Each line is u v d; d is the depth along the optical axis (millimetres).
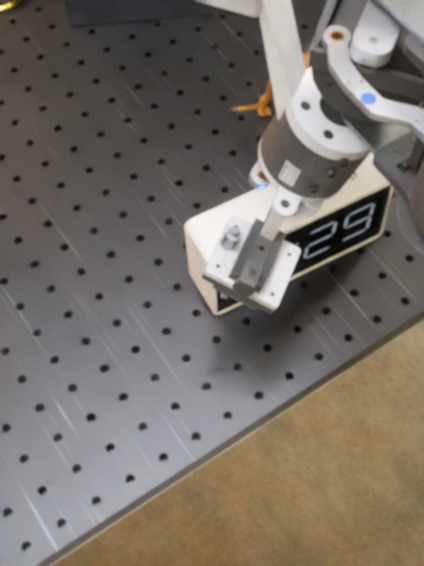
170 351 618
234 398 599
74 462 581
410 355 1502
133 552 1357
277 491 1396
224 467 1418
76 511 565
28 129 719
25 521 563
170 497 1397
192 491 1400
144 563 1348
